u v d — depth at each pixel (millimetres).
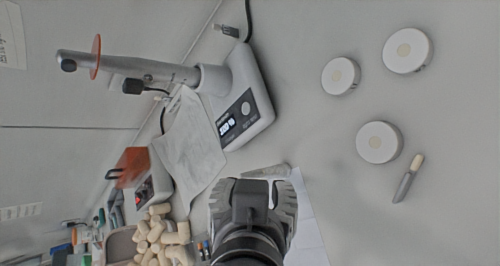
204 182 510
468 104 205
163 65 335
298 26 340
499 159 192
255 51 404
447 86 216
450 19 214
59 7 399
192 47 559
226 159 459
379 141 245
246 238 157
